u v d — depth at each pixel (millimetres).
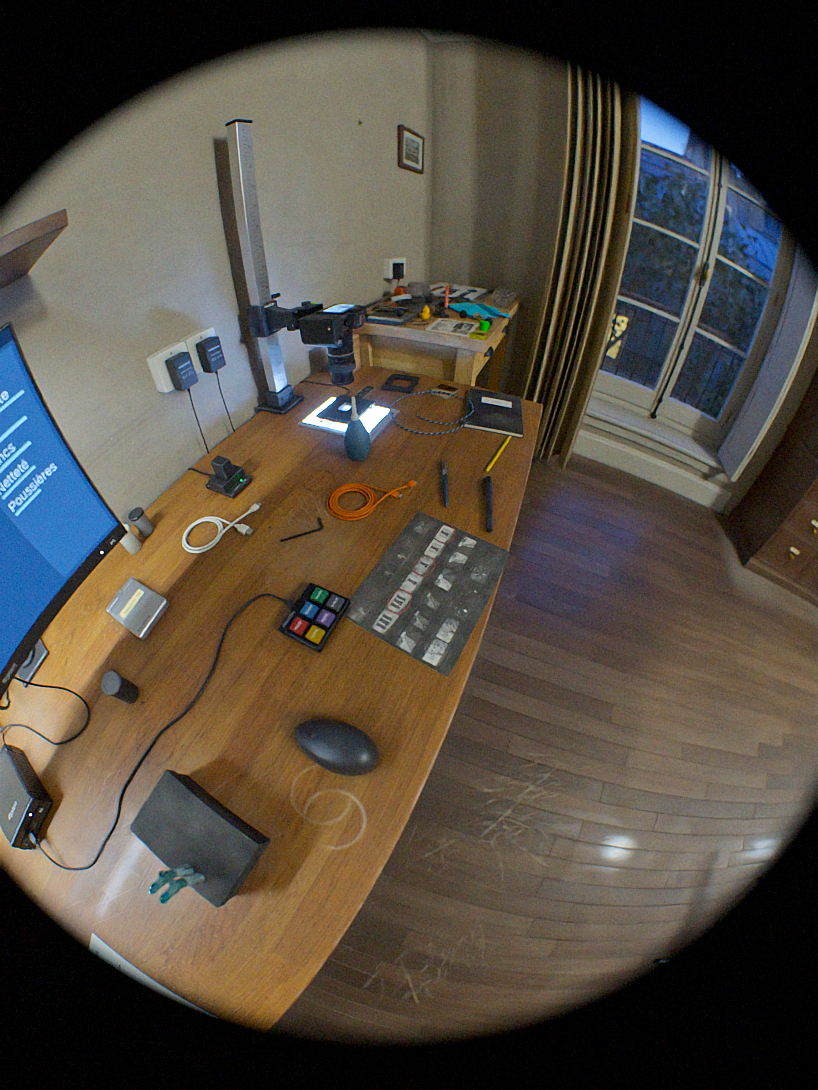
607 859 648
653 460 1711
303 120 465
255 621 471
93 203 251
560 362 1379
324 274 898
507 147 881
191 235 470
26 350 296
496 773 901
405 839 780
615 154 559
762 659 985
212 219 486
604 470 1863
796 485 949
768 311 821
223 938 185
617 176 653
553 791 840
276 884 247
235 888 219
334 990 406
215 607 484
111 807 273
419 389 924
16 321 254
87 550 344
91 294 359
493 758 934
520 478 668
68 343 366
